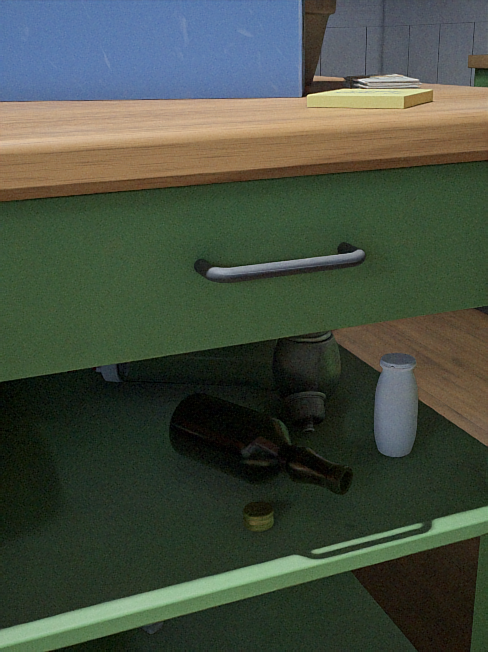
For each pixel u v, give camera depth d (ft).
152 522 2.419
